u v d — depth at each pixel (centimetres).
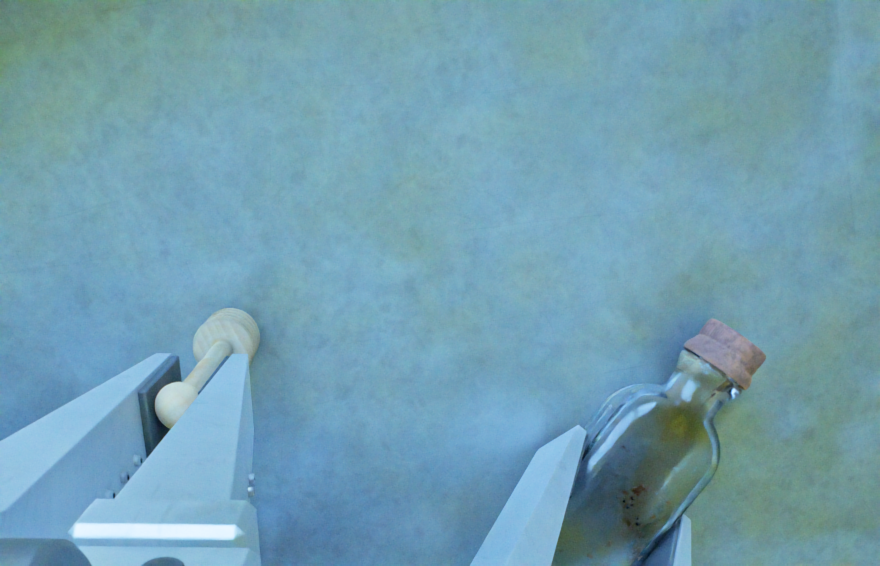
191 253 30.9
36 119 29.0
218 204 30.4
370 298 31.9
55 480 16.8
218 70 28.9
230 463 16.8
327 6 28.5
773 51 30.0
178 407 21.7
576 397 33.9
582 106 30.1
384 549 35.6
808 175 31.5
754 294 33.0
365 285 31.7
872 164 31.6
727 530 36.5
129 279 31.0
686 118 30.5
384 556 35.7
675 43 29.7
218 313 30.9
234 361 23.6
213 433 18.4
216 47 28.6
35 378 32.0
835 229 32.3
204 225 30.6
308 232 30.9
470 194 30.9
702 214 31.8
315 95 29.4
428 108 29.8
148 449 22.1
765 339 33.6
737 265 32.5
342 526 35.1
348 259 31.4
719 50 29.8
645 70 29.9
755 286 32.9
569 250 31.9
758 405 34.6
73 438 18.1
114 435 20.0
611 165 30.9
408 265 31.6
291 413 33.2
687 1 29.2
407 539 35.5
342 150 30.1
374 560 35.7
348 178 30.4
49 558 10.2
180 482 16.0
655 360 33.6
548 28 29.2
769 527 36.6
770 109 30.6
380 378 33.0
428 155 30.3
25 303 31.1
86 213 30.1
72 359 31.9
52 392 32.3
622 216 31.6
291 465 34.0
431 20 28.8
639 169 31.0
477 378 33.3
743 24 29.6
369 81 29.3
